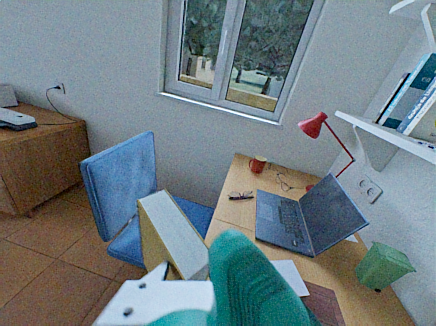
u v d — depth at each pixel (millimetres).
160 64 1156
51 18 1158
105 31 1123
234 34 1048
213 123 1245
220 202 781
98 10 1077
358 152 974
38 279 973
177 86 1235
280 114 1194
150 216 250
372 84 955
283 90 1125
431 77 539
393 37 856
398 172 704
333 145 1140
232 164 1123
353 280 584
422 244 553
